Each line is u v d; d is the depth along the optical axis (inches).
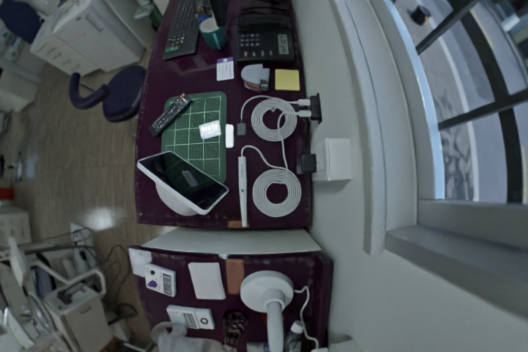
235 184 21.52
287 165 21.69
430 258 4.44
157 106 22.27
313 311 14.72
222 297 14.57
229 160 21.73
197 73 22.60
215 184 19.26
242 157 20.93
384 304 6.52
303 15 19.52
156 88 22.48
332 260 14.89
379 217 7.61
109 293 47.49
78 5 21.56
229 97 22.31
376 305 7.17
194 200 15.29
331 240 15.49
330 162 11.60
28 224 46.58
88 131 52.28
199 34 23.16
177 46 22.26
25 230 43.23
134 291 47.94
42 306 14.48
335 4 8.68
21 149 52.07
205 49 22.91
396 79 8.13
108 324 35.27
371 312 7.45
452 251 3.81
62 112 53.19
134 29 42.49
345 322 10.36
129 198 50.51
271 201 21.39
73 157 51.54
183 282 14.93
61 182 50.73
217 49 22.89
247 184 21.53
